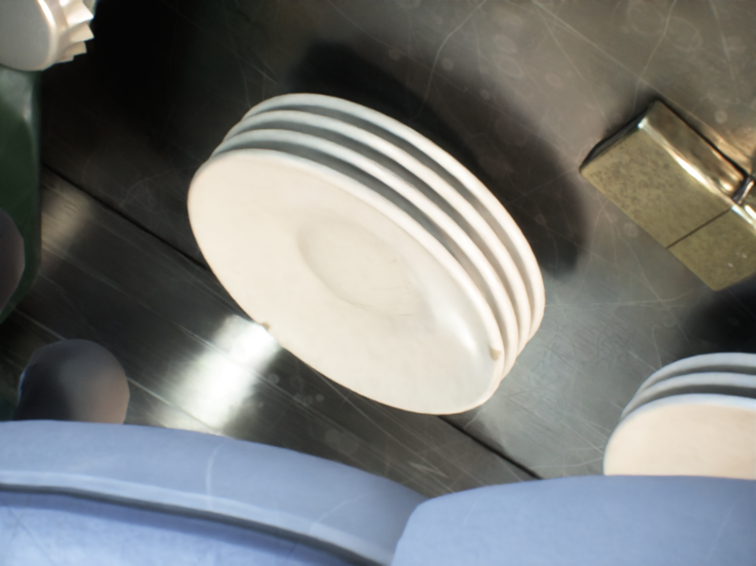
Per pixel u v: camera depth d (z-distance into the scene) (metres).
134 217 0.729
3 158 0.572
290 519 0.083
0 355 0.693
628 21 0.484
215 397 0.699
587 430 0.657
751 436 0.543
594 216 0.558
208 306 0.718
